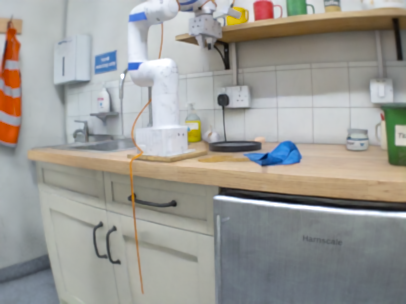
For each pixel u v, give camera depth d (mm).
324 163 786
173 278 956
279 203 696
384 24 957
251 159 874
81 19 2029
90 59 1989
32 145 2001
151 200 972
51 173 1312
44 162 1326
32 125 1996
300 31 1169
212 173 780
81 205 1183
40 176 1364
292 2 1095
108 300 1169
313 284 653
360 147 975
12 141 1758
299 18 1021
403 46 1000
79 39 1901
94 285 1225
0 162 1800
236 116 1428
